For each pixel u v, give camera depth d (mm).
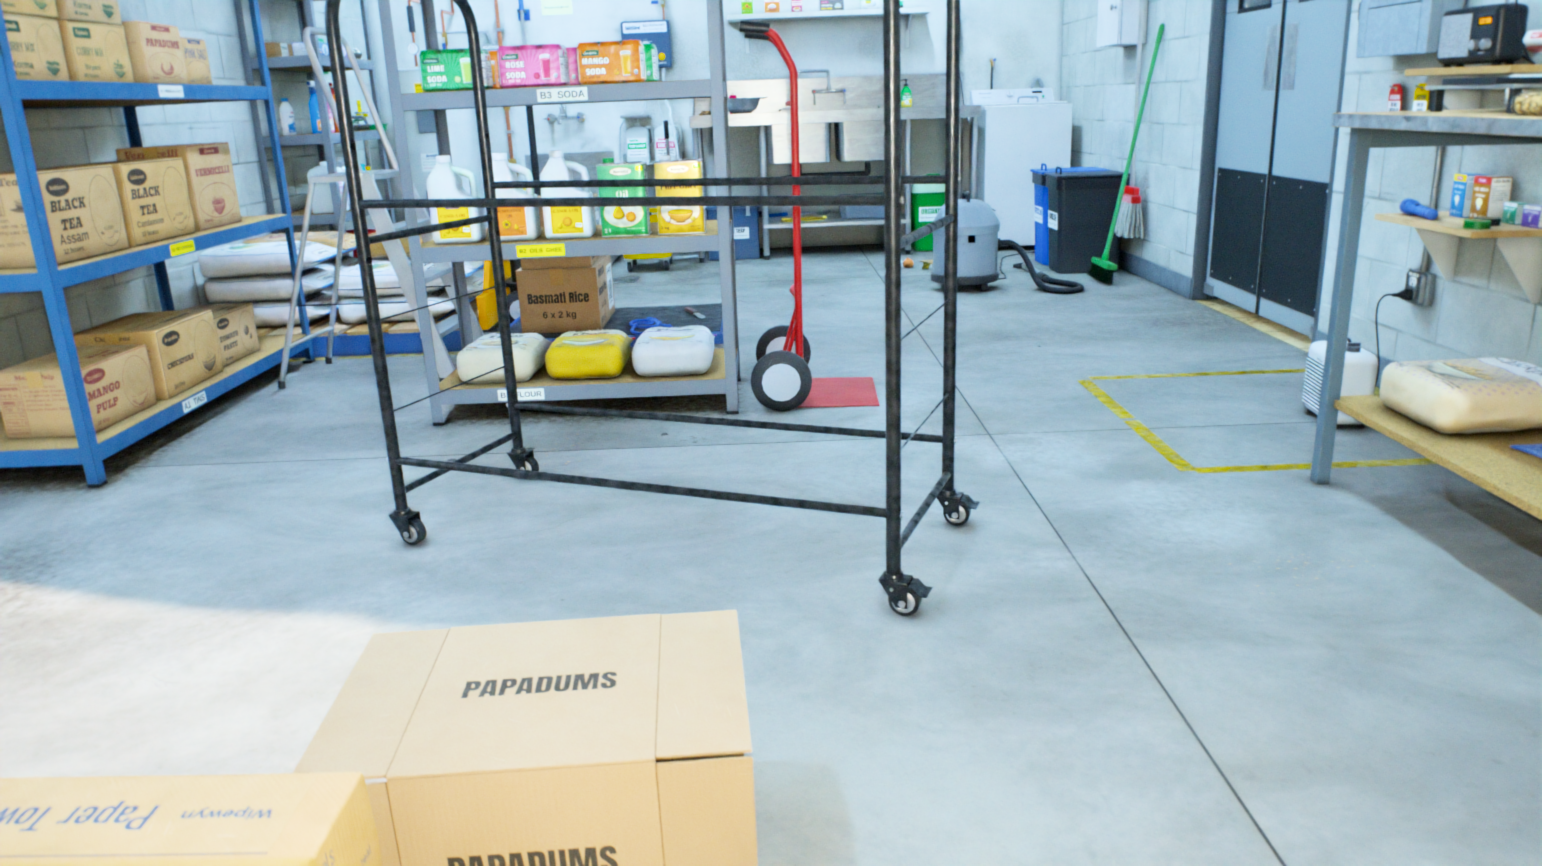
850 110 6517
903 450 3028
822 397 3574
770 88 7049
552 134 7151
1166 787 1516
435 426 3452
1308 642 1892
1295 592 2082
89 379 3067
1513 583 2074
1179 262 5150
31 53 2874
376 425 3491
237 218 3996
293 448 3280
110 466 3177
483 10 6911
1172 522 2447
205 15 4834
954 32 2160
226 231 3765
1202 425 3141
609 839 1216
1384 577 2127
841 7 6749
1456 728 1616
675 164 3269
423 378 4097
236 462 3166
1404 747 1577
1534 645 1841
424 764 1192
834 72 7038
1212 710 1699
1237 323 4477
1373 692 1725
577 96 3153
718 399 3631
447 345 4541
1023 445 3029
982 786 1539
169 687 1896
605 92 3150
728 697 1305
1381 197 3411
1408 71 2908
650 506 2681
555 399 3435
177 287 4542
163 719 1792
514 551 2439
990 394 3558
